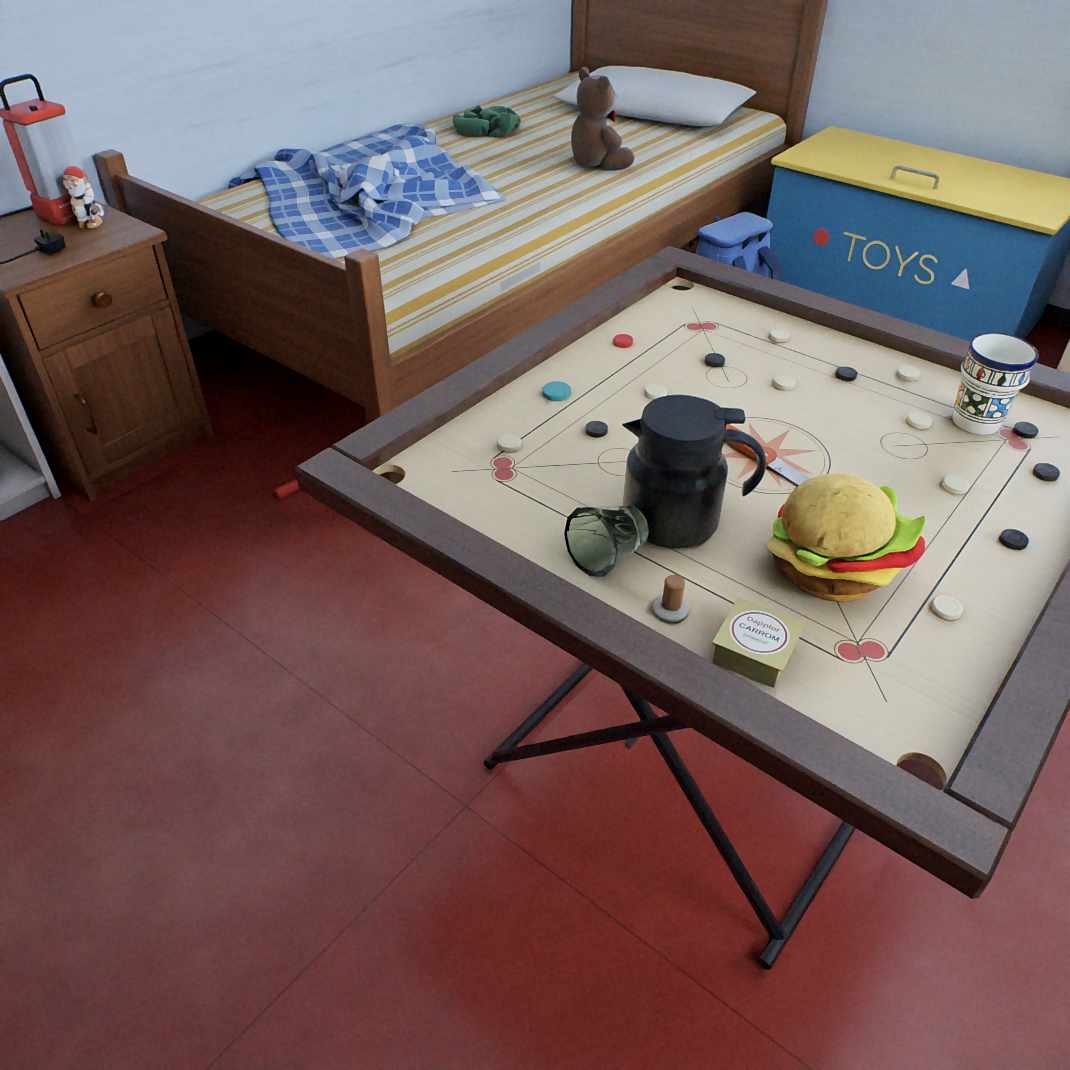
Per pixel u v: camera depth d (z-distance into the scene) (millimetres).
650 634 925
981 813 776
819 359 1379
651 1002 1305
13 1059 1246
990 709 857
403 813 1533
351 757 1617
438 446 1206
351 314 1845
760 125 2861
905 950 1363
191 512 2125
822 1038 1270
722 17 2943
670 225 2603
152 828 1510
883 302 2676
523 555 1046
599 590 1003
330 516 2117
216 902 1415
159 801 1548
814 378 1338
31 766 1600
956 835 756
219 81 2347
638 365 1364
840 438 1224
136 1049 1256
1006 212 2349
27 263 1869
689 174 2610
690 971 1338
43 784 1572
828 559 959
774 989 1320
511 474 1161
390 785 1574
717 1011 1297
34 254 1902
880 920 1398
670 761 1292
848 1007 1301
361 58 2657
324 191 2384
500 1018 1288
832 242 2682
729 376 1341
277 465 2264
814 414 1267
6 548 2028
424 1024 1282
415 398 1253
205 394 2507
